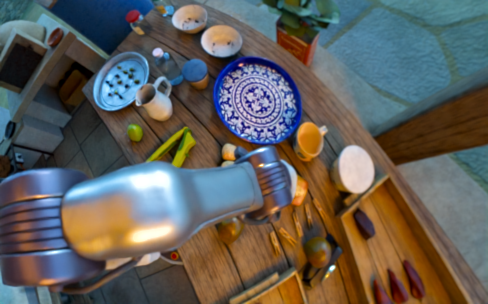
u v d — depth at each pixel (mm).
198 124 531
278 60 283
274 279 268
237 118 420
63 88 2231
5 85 1644
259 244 347
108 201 110
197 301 998
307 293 178
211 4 541
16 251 119
